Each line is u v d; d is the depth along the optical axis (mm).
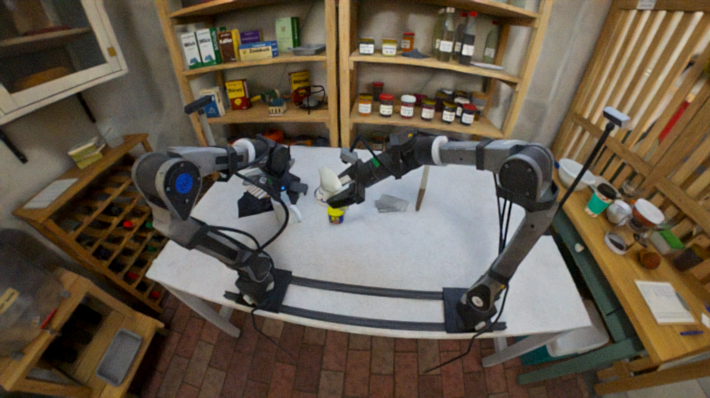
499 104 1365
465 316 481
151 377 790
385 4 1036
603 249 580
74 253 707
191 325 1052
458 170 1031
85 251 637
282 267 633
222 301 534
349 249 693
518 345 727
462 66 923
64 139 655
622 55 766
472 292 423
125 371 577
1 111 292
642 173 719
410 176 980
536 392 817
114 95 886
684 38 730
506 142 305
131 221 885
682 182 547
